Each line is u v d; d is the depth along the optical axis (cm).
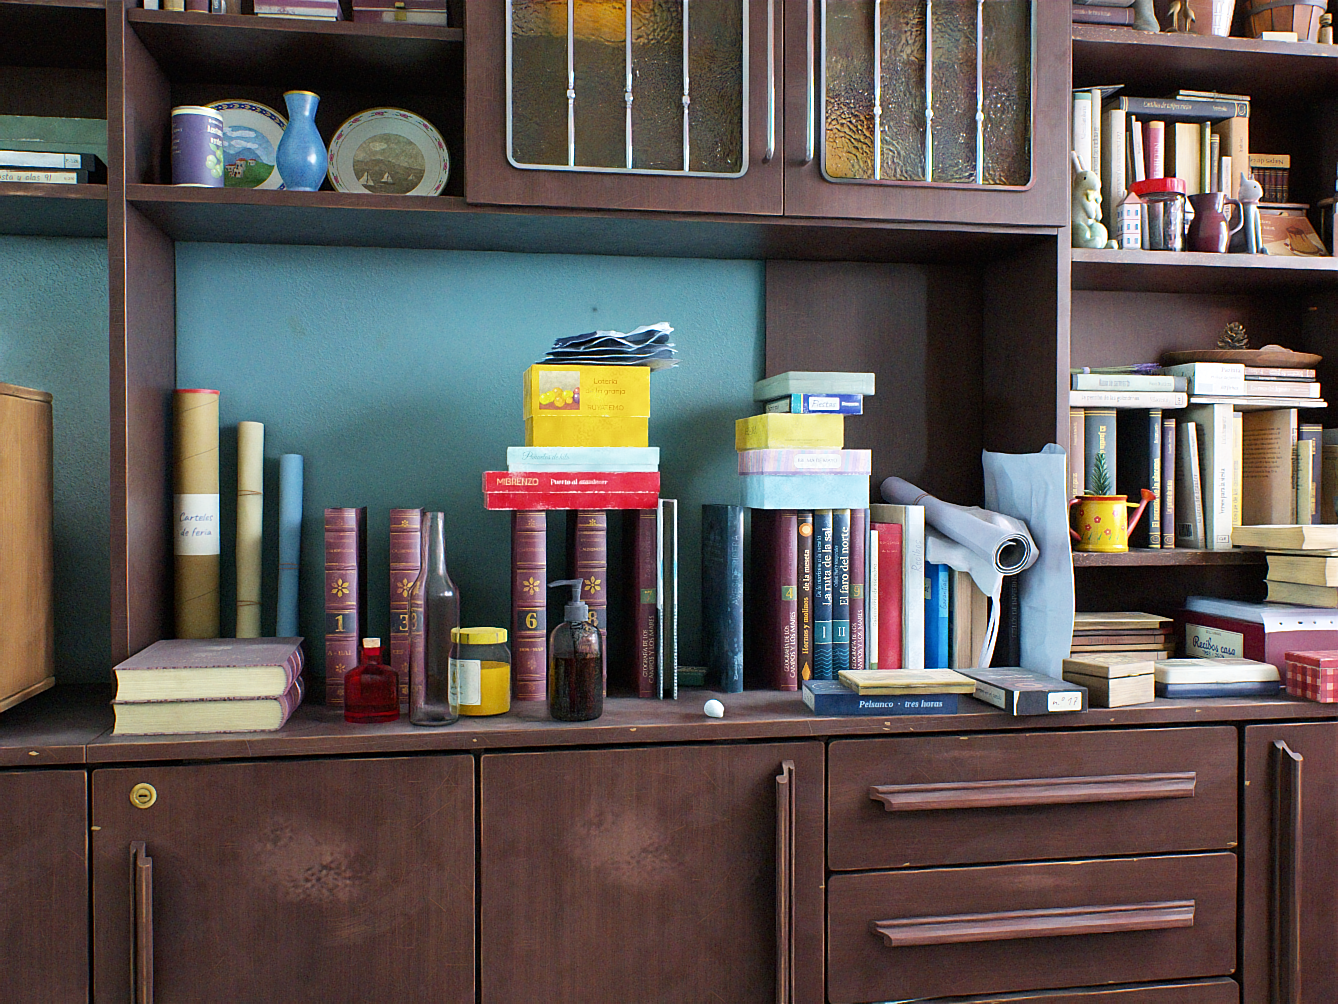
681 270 200.0
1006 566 173.0
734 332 201.7
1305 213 205.2
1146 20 192.8
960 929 159.8
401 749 148.0
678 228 177.1
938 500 189.0
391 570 167.5
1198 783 167.9
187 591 179.0
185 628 179.1
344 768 148.1
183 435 178.7
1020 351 193.8
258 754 145.2
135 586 163.5
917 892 161.1
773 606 181.9
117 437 159.4
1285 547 177.2
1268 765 169.7
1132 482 199.8
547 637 197.2
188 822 145.1
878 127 174.5
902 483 198.1
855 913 159.6
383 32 165.5
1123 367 198.4
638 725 153.1
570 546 183.5
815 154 173.2
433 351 193.4
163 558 178.9
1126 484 201.6
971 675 172.1
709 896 156.2
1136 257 184.3
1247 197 191.3
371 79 183.2
